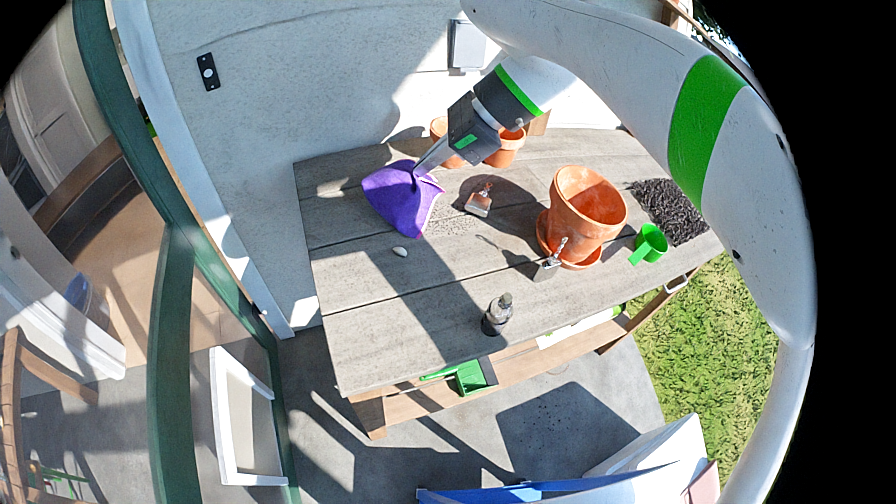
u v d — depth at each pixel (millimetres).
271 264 1107
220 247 933
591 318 1131
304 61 568
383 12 510
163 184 630
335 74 615
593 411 1309
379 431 1125
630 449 1067
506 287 596
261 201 866
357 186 730
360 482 1228
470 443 1290
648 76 117
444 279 606
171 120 552
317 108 684
